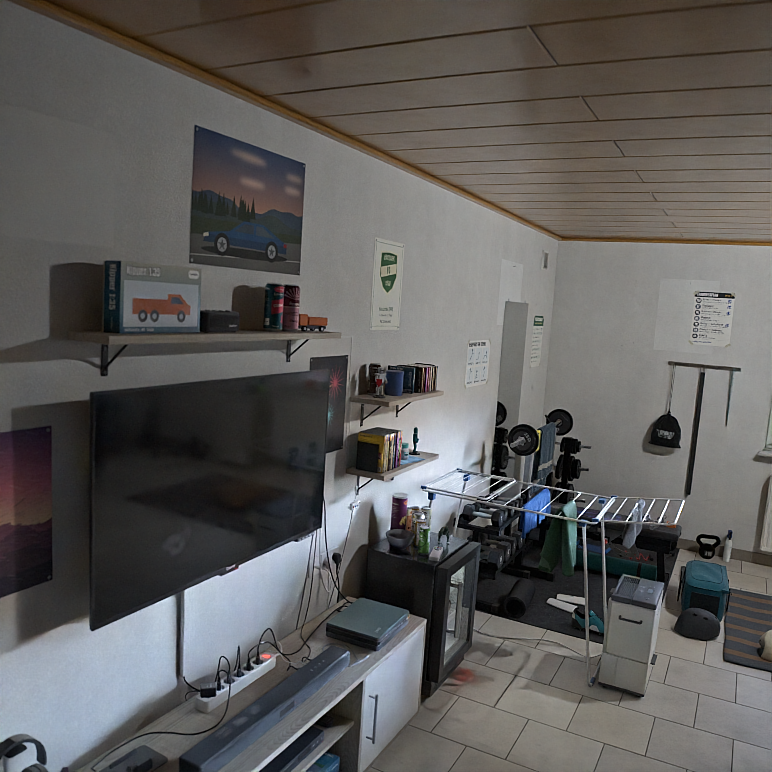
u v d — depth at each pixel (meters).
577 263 5.848
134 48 1.799
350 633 2.699
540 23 1.553
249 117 2.284
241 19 1.629
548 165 3.047
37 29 1.584
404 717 2.886
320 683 2.372
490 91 2.065
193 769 1.848
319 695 2.336
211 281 2.219
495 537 4.896
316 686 2.338
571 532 3.552
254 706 2.141
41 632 1.791
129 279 1.795
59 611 1.836
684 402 5.528
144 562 1.946
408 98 2.194
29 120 1.599
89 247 1.795
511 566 4.891
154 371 2.048
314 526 2.733
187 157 2.062
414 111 2.339
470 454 4.562
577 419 5.953
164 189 1.998
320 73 2.000
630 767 2.796
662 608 4.418
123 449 1.834
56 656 1.841
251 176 2.327
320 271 2.765
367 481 3.325
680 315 5.491
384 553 3.248
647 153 2.686
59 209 1.702
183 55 1.904
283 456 2.492
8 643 1.706
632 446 5.750
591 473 5.931
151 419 1.911
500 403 4.980
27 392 1.684
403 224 3.349
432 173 3.421
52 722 1.849
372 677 2.561
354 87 2.115
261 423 2.356
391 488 3.567
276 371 2.583
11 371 1.639
